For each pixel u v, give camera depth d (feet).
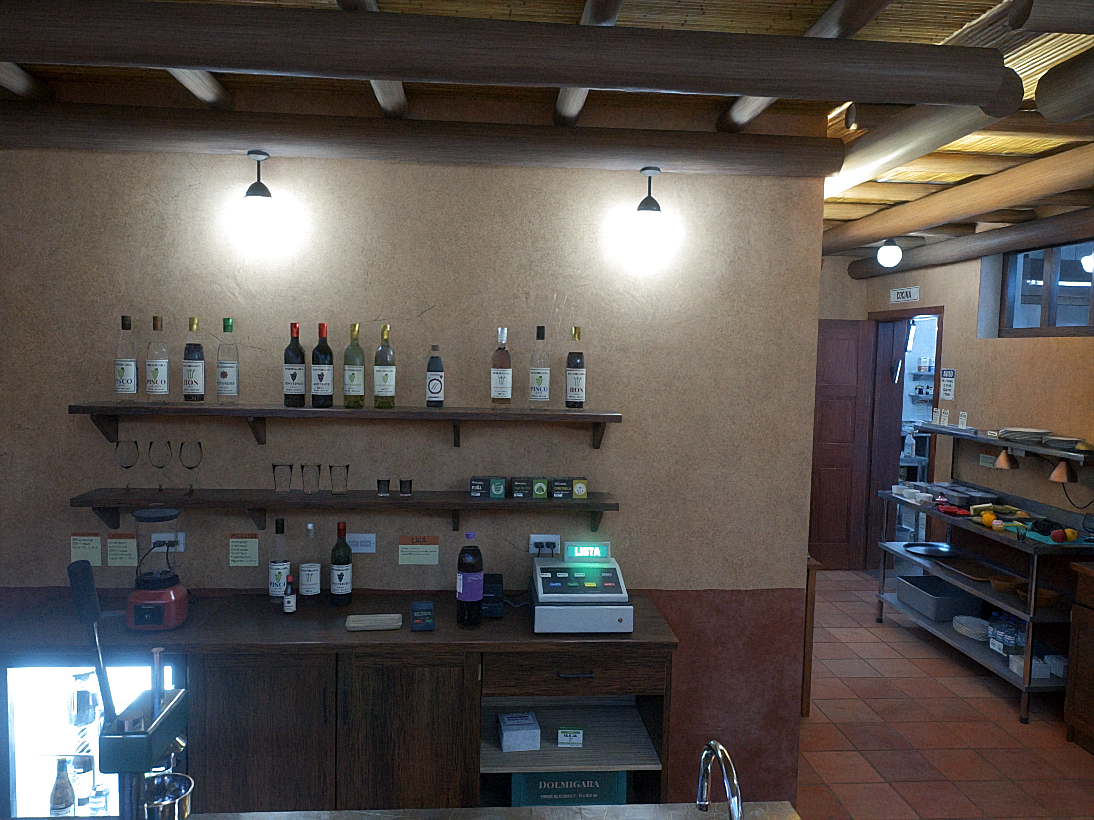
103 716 8.793
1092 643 12.445
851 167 9.784
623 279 10.161
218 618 9.165
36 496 9.810
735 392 10.376
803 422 10.473
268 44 6.311
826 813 10.807
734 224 10.218
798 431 10.476
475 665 8.695
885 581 21.989
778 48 6.608
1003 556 16.854
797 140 9.704
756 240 10.254
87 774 9.584
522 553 10.316
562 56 6.490
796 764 10.803
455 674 8.702
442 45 6.397
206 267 9.768
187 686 8.602
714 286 10.255
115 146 9.228
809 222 10.289
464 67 6.498
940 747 12.706
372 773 8.711
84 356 9.735
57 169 9.558
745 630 10.614
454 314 10.033
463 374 10.095
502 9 7.230
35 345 9.683
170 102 9.600
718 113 10.101
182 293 9.768
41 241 9.603
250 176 9.730
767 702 10.709
